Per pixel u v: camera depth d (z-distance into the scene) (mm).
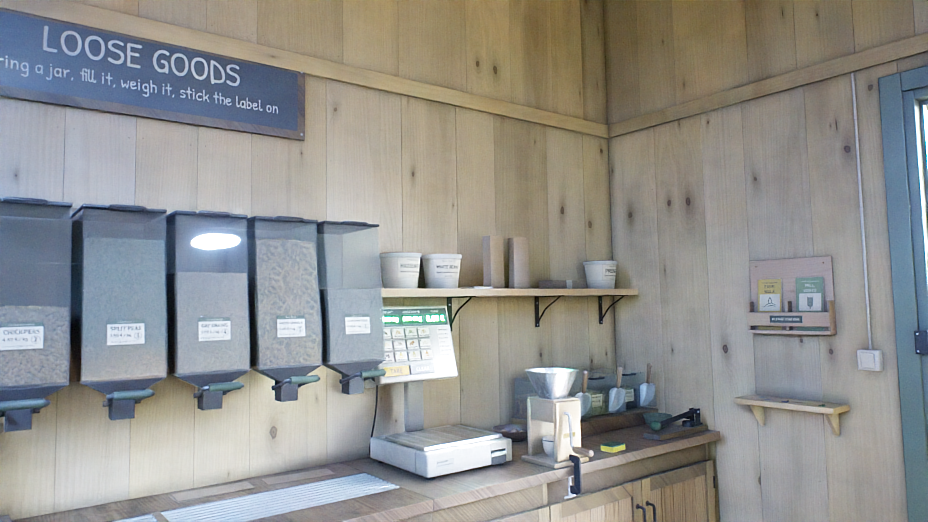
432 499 1877
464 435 2276
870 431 2378
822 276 2517
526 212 3008
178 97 2088
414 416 2429
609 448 2426
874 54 2390
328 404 2344
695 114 2983
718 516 2842
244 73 2226
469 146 2829
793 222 2624
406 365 2390
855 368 2425
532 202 3036
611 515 2396
